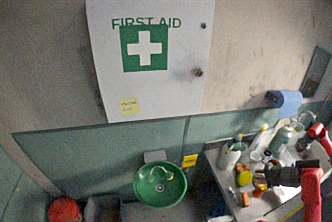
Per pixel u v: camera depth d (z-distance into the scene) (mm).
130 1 305
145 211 1352
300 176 344
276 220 1124
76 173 933
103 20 319
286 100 709
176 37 391
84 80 560
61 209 925
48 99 562
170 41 396
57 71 502
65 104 601
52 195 1104
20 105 530
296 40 620
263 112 947
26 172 832
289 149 1297
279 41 613
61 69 503
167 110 549
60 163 836
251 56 648
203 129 902
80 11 394
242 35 571
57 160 813
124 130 773
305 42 636
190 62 449
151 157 874
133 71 430
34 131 638
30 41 392
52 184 981
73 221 921
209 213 1090
